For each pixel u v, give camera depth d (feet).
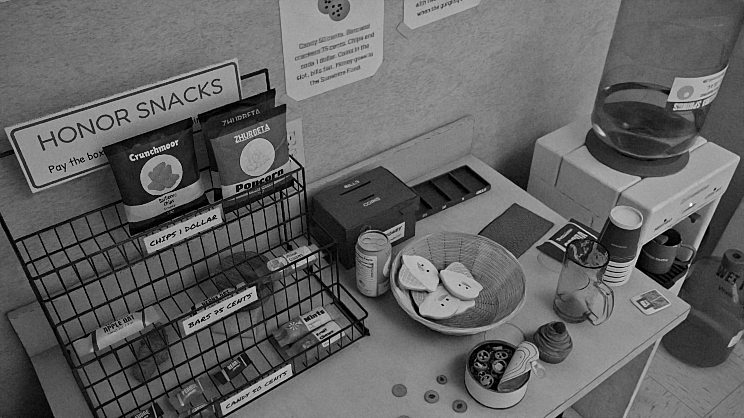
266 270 3.648
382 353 3.742
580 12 5.227
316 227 4.382
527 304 4.021
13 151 2.970
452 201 4.683
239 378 3.616
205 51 3.442
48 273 3.049
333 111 4.208
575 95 5.845
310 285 4.137
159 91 3.221
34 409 4.056
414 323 3.907
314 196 4.239
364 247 3.831
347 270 4.236
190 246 3.983
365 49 4.085
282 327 3.750
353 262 4.225
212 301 3.348
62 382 3.601
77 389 3.567
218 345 3.550
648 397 6.943
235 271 3.865
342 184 4.333
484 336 3.834
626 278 4.117
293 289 4.111
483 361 3.527
